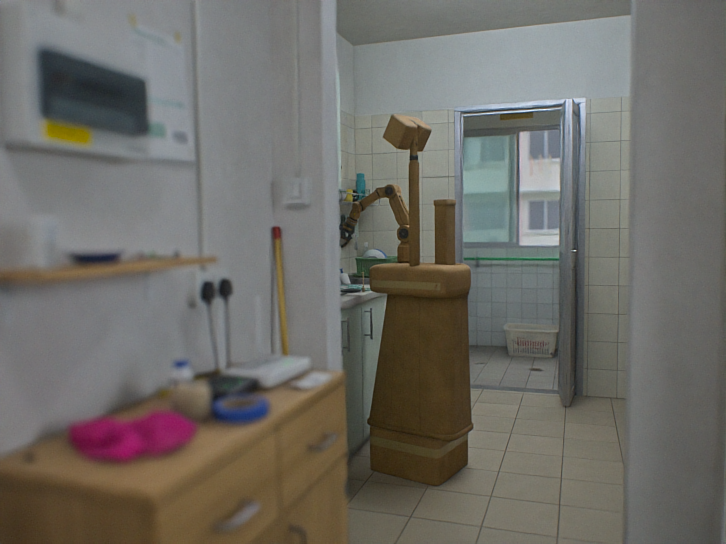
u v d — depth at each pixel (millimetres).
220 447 1083
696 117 1599
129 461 1022
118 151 1230
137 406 1342
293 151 1976
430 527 2525
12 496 992
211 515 1040
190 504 983
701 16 1578
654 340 1672
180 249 1539
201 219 1608
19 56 1022
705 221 1610
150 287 1426
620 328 4312
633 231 1669
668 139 1624
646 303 1672
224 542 1080
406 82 4675
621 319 4306
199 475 1004
